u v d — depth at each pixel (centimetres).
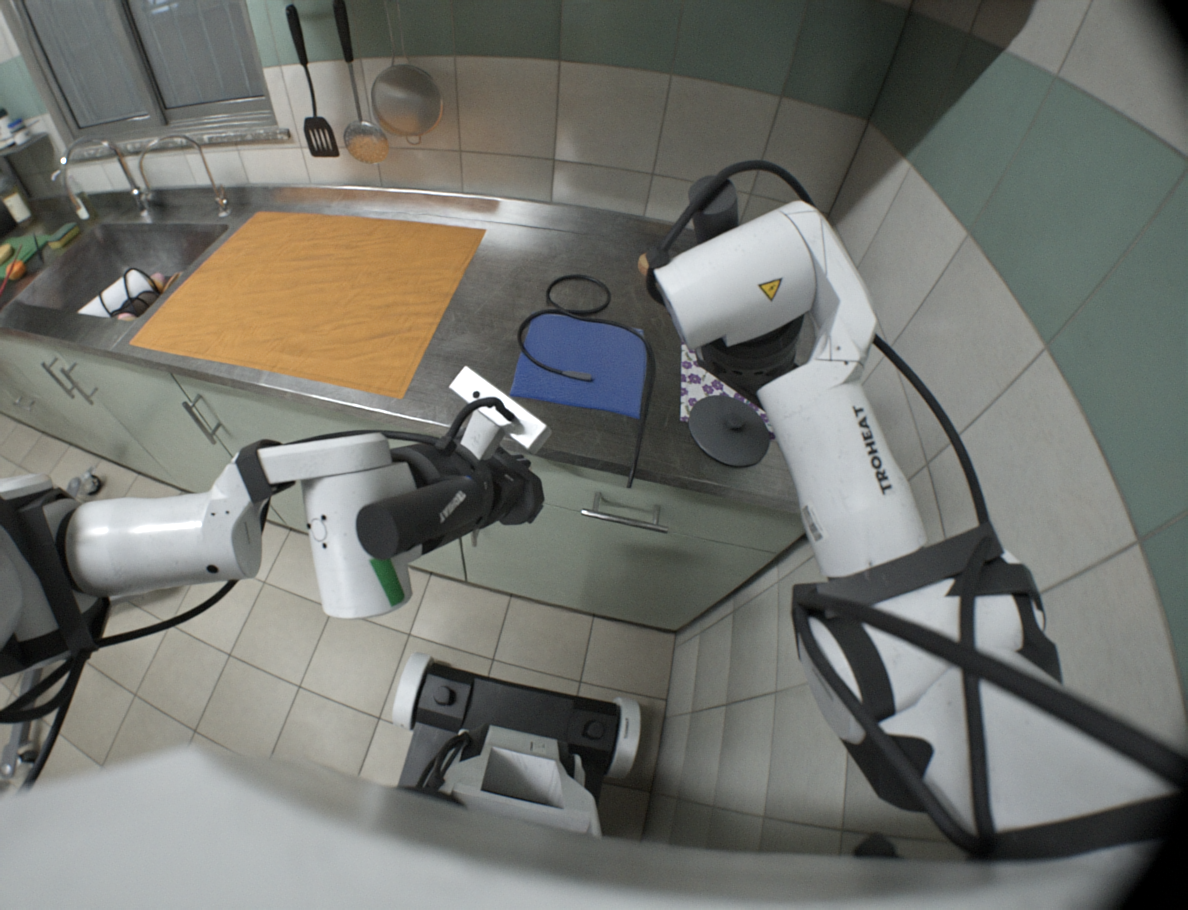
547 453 67.2
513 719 100.1
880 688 17.7
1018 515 28.9
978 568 15.6
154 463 140.3
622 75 72.1
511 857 6.1
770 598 76.9
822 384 24.5
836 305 25.1
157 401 99.2
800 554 70.4
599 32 67.4
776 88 64.3
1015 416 31.1
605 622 130.4
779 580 75.6
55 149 116.9
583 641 127.5
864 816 35.2
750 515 66.4
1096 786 7.2
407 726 104.4
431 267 92.6
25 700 19.9
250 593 139.4
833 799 41.3
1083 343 23.5
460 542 109.2
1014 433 31.0
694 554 80.9
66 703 25.8
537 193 96.5
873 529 22.1
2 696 113.9
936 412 24.9
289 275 94.2
